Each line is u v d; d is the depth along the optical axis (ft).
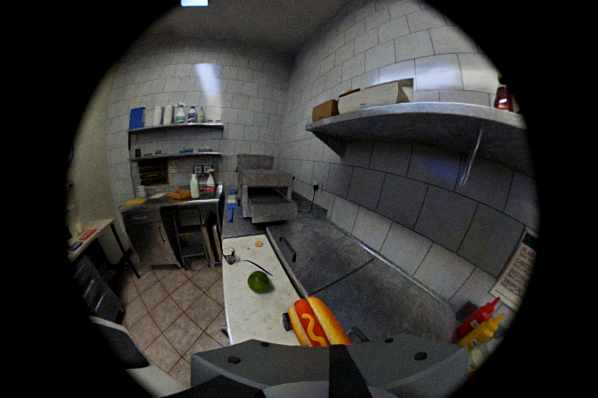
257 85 3.805
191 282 3.298
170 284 2.824
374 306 0.948
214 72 2.731
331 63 2.108
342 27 1.369
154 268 3.009
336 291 1.137
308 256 1.631
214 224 3.878
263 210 2.160
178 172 3.631
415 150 1.230
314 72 2.733
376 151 1.761
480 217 0.596
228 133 4.150
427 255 1.167
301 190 3.963
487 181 0.497
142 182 2.728
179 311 2.184
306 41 2.703
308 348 0.198
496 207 0.419
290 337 0.765
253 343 0.201
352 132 1.575
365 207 2.072
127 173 2.251
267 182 2.573
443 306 0.738
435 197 1.087
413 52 0.669
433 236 1.115
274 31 2.152
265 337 0.731
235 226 2.306
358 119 1.082
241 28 1.747
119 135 1.500
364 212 2.094
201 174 4.068
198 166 3.877
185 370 0.850
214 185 4.260
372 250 1.863
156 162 2.882
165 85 1.932
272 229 2.159
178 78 2.096
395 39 0.740
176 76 2.003
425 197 1.204
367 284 1.225
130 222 2.011
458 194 0.828
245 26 1.694
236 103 3.782
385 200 1.733
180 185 3.799
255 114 4.344
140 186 2.663
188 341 1.560
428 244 1.169
